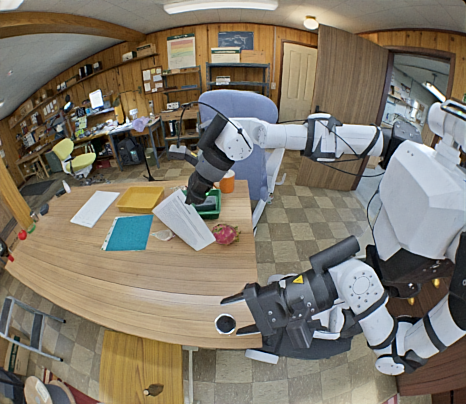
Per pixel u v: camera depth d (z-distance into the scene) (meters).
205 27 1.678
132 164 2.805
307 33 1.629
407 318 0.196
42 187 2.491
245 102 0.940
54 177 2.797
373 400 0.376
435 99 1.572
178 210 0.554
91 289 0.456
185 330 0.399
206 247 0.622
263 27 1.659
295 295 0.254
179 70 2.084
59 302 0.384
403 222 0.218
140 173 2.529
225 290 0.498
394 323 0.191
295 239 1.546
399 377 0.379
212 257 0.589
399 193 0.240
